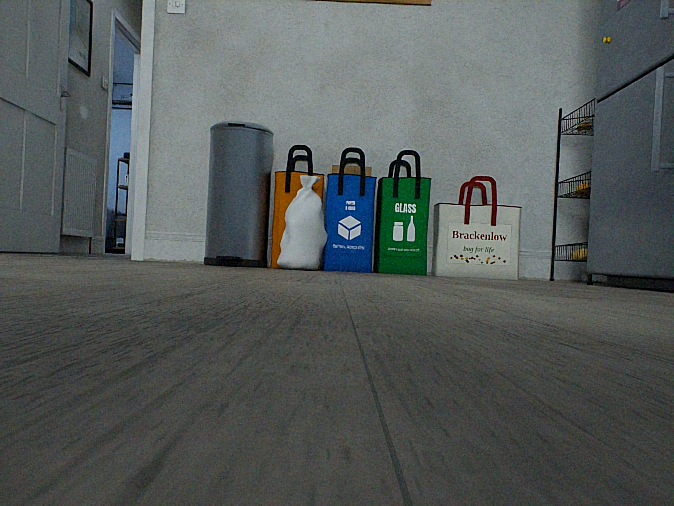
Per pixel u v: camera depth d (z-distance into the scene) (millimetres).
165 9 2818
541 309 751
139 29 5509
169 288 804
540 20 2807
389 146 2807
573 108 2803
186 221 2811
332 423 182
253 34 2815
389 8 2812
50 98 3584
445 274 2610
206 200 2811
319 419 186
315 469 142
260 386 228
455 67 2808
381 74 2810
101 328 372
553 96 2804
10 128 3195
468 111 2806
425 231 2556
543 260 2779
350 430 175
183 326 401
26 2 3308
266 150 2548
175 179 2812
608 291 1618
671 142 1756
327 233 2555
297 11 2814
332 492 128
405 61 2809
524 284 1904
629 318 676
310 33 2813
